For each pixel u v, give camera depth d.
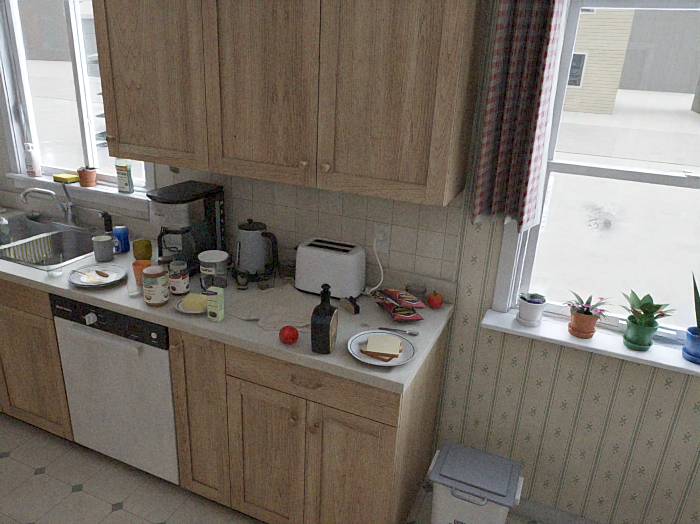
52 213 2.900
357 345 1.762
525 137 1.781
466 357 2.188
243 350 1.854
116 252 2.394
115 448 2.337
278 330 1.856
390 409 1.680
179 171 2.482
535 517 2.284
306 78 1.750
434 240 2.083
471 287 2.086
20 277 2.176
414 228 2.101
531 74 1.670
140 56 1.996
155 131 2.077
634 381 1.946
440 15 1.535
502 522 1.854
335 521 1.944
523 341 2.069
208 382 1.986
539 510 2.265
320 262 2.071
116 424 2.279
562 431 2.119
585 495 2.166
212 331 1.837
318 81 1.739
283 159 1.888
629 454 2.038
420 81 1.615
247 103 1.876
